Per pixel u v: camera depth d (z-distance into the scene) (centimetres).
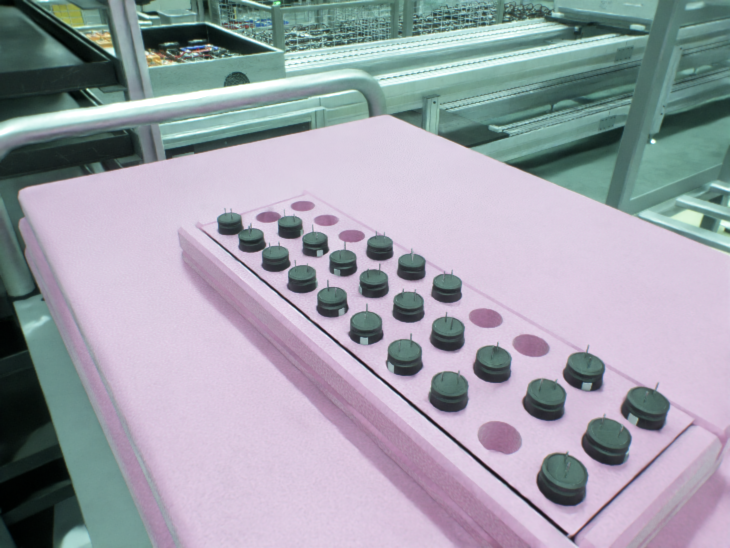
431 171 60.4
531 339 32.7
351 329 32.0
